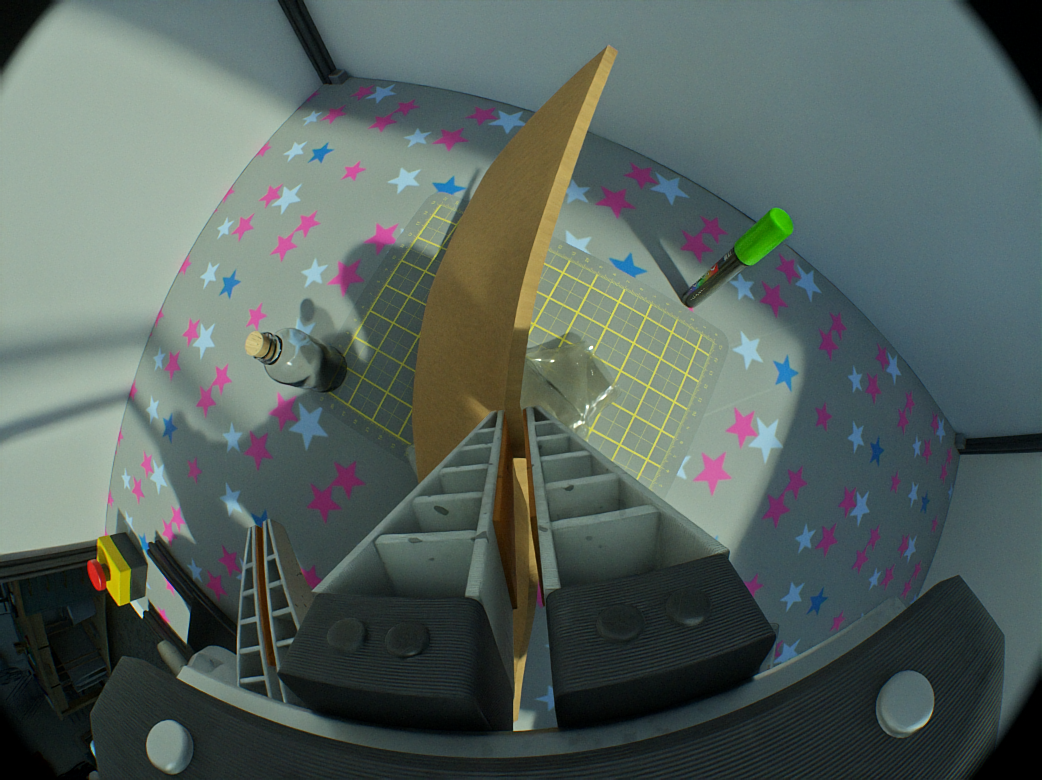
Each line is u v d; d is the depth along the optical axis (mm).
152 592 266
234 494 278
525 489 107
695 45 156
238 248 308
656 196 298
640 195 298
